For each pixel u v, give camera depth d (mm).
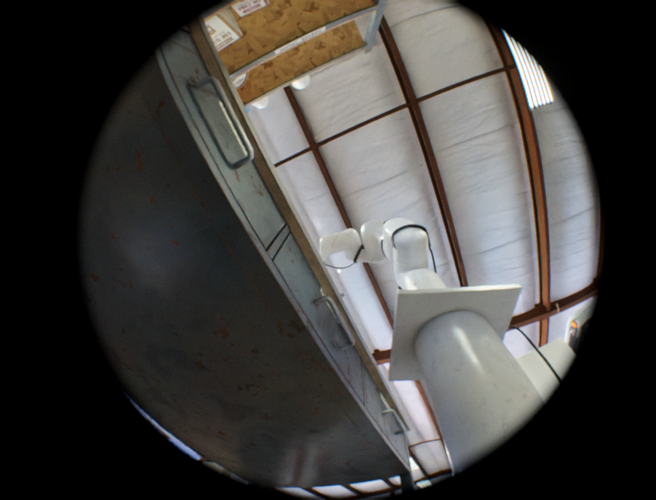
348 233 971
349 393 458
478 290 361
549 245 3514
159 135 280
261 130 3489
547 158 3151
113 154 287
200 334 405
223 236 332
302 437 533
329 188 3528
